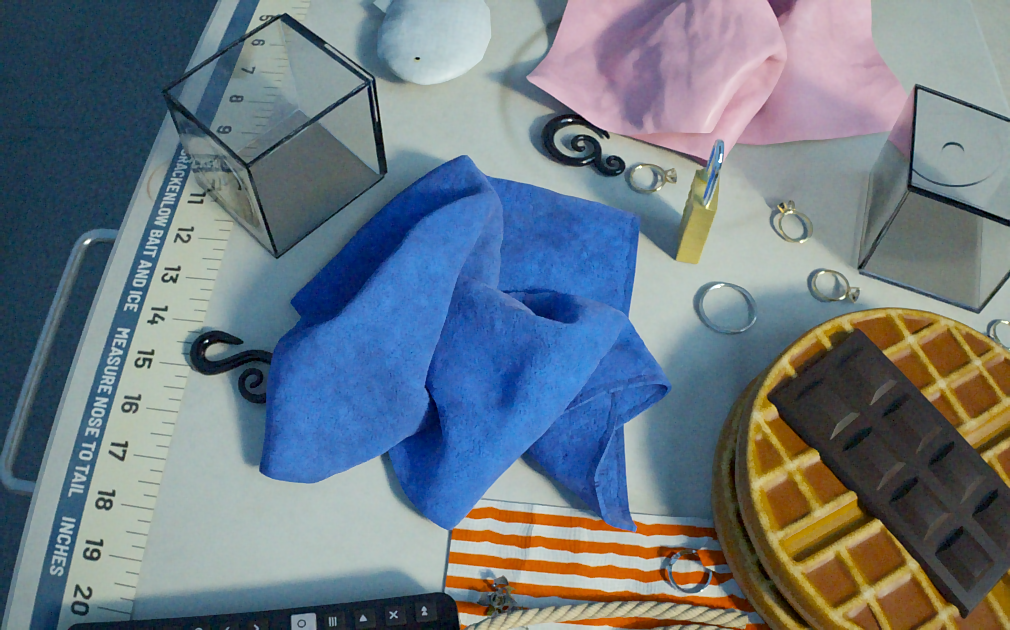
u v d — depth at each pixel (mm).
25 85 1653
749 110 500
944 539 355
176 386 421
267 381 404
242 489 398
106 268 455
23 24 1751
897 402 388
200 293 447
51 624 358
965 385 400
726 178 501
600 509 383
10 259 1439
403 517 396
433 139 505
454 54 511
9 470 416
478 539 391
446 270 404
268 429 393
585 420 406
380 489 402
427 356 395
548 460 398
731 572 384
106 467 398
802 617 355
